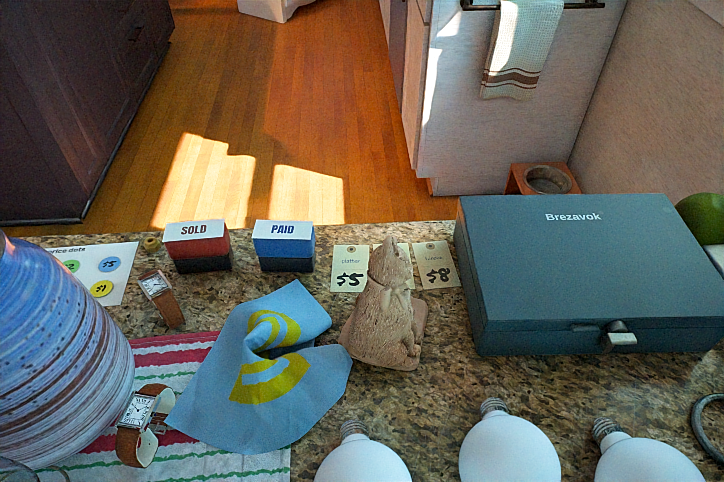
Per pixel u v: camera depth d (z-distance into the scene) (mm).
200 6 3439
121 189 2074
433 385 487
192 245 547
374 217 1962
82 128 1849
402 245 618
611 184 1654
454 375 495
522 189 1771
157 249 607
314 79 2731
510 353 505
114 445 443
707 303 475
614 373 497
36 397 362
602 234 540
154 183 2102
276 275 584
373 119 2455
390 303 448
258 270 589
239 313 523
